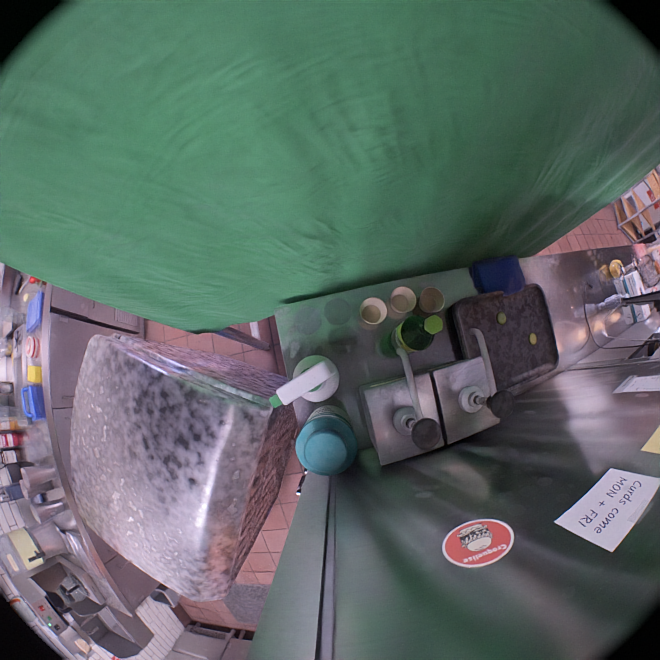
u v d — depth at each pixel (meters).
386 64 0.121
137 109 0.101
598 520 0.086
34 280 0.581
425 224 0.405
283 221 0.308
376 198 0.309
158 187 0.186
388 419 0.390
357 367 0.562
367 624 0.093
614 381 0.302
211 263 0.358
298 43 0.096
